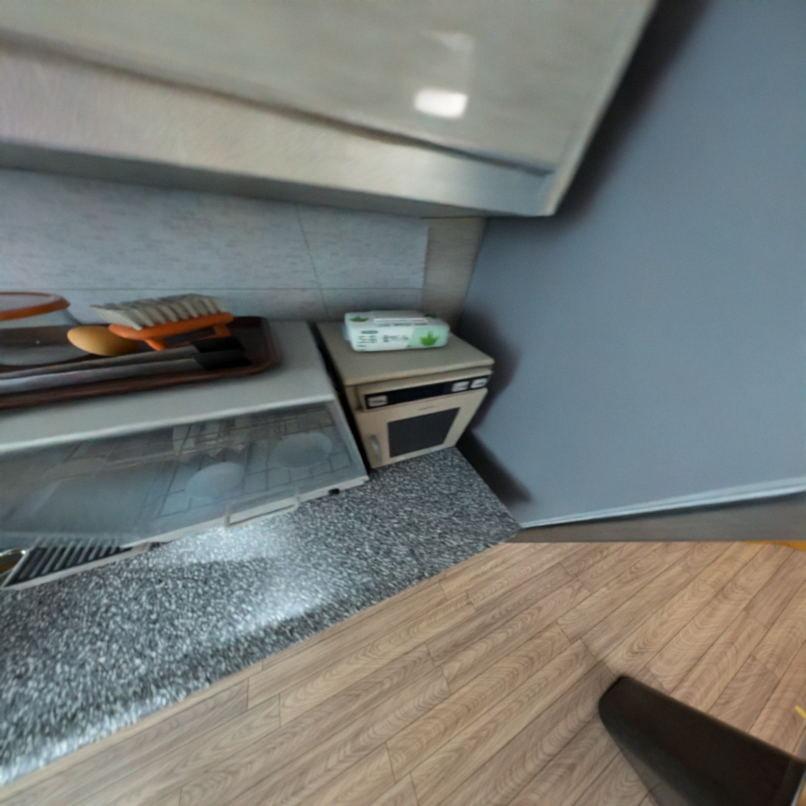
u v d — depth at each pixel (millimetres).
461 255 475
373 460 504
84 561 355
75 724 260
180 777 603
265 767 622
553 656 829
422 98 135
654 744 579
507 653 827
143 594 352
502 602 943
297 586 373
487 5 117
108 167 176
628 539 379
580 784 634
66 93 105
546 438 461
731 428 233
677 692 780
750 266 192
